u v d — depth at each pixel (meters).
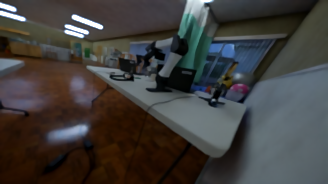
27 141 0.744
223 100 0.781
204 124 0.340
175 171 0.728
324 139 0.109
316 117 0.138
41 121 0.964
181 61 2.533
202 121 0.360
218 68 3.030
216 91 0.611
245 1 1.986
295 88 0.258
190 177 0.706
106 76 0.863
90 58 12.424
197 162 0.836
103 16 4.045
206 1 2.107
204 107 0.522
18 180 0.528
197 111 0.447
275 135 0.200
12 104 1.136
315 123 0.134
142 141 0.951
